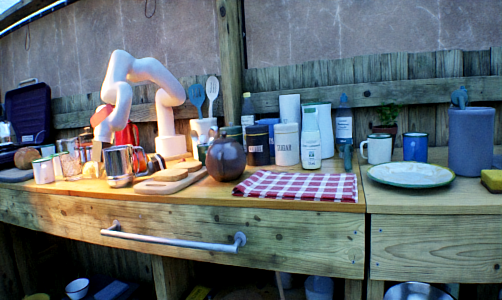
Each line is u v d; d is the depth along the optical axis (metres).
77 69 1.781
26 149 1.306
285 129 1.023
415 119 1.157
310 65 1.268
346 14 1.222
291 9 1.293
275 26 1.327
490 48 1.023
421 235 0.601
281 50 1.333
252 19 1.359
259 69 1.347
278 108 1.301
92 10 1.678
